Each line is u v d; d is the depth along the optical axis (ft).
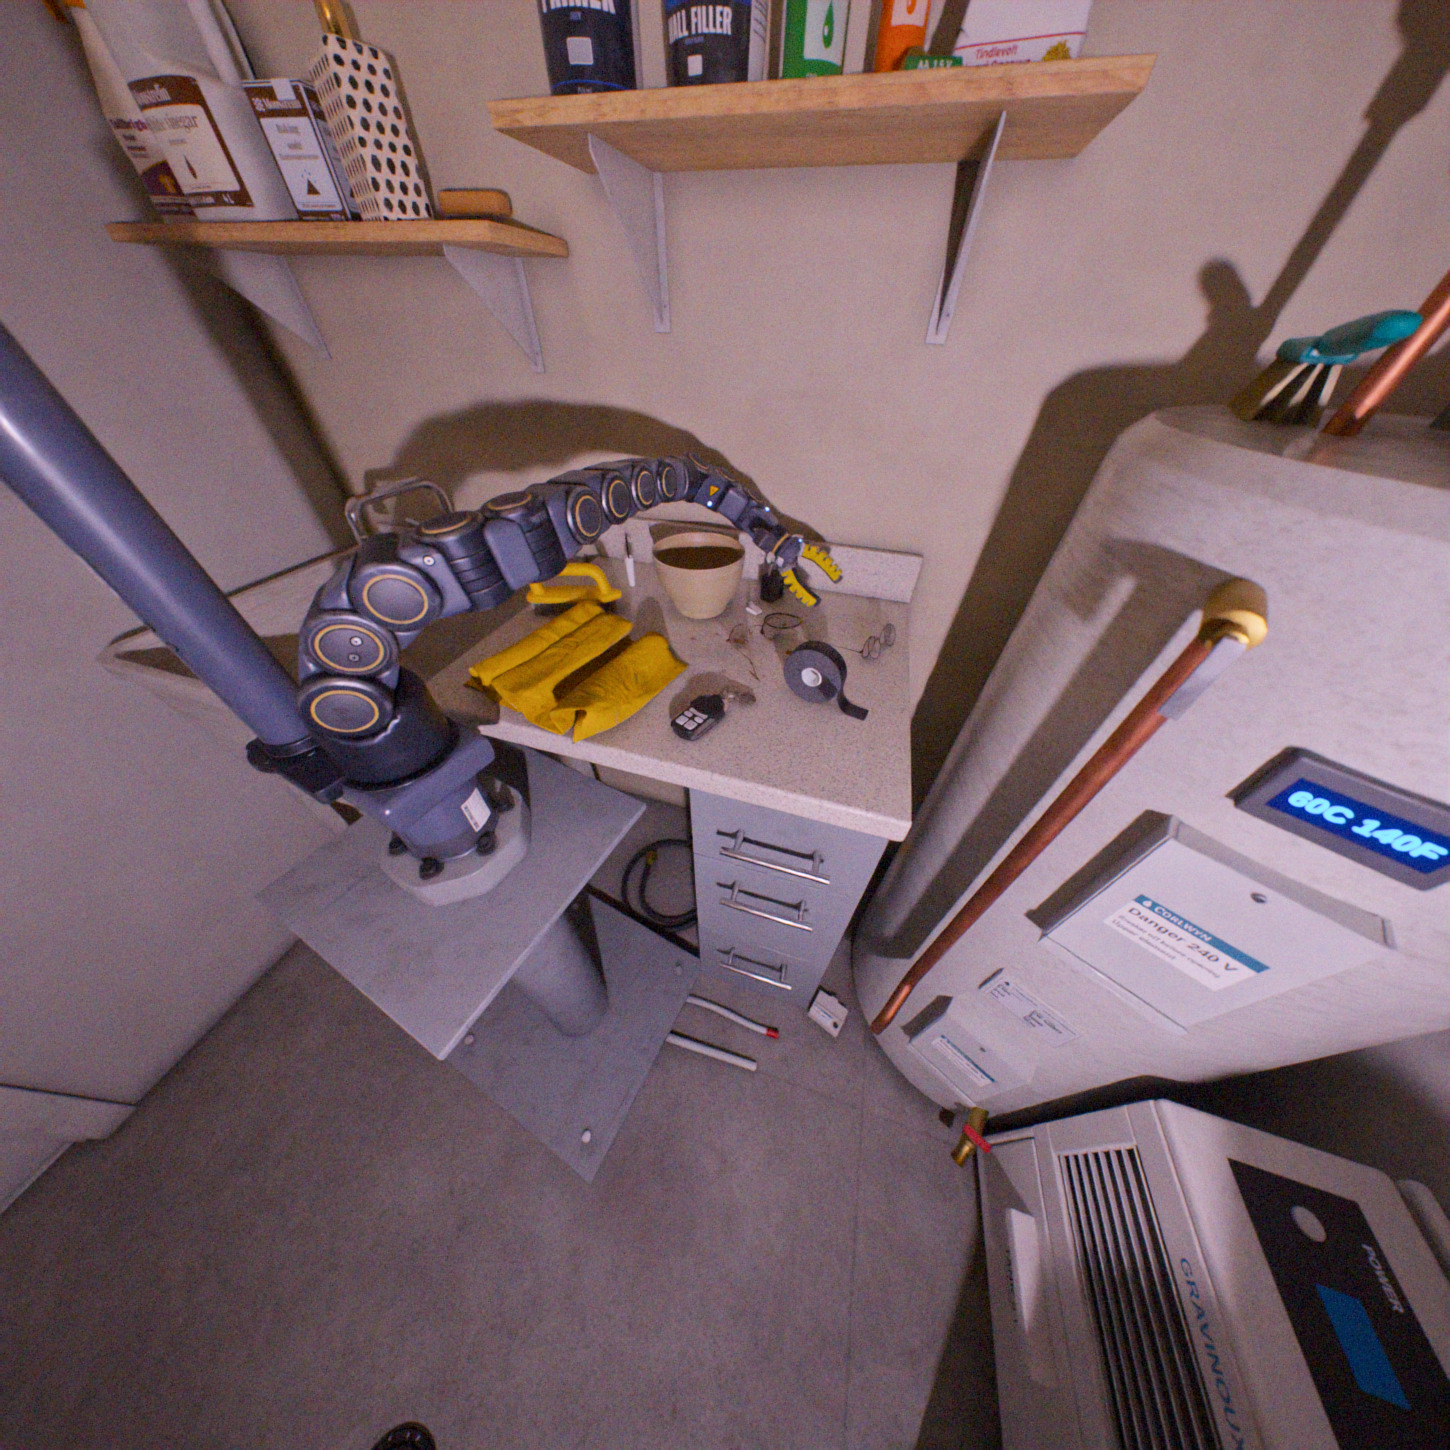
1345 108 1.412
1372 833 0.958
